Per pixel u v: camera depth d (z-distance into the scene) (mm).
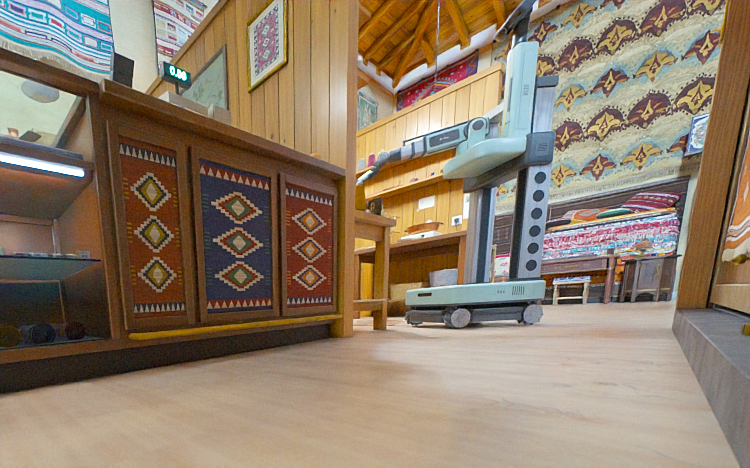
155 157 1120
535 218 1869
